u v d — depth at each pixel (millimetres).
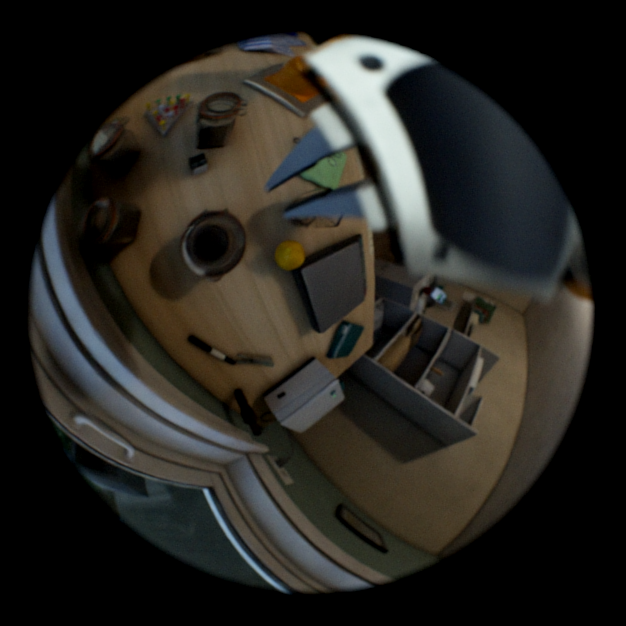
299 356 518
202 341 306
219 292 299
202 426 189
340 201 62
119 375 90
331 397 483
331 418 1100
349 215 66
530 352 616
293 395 454
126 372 97
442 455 584
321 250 392
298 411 411
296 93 129
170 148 108
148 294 206
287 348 472
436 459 583
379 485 590
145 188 123
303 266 347
